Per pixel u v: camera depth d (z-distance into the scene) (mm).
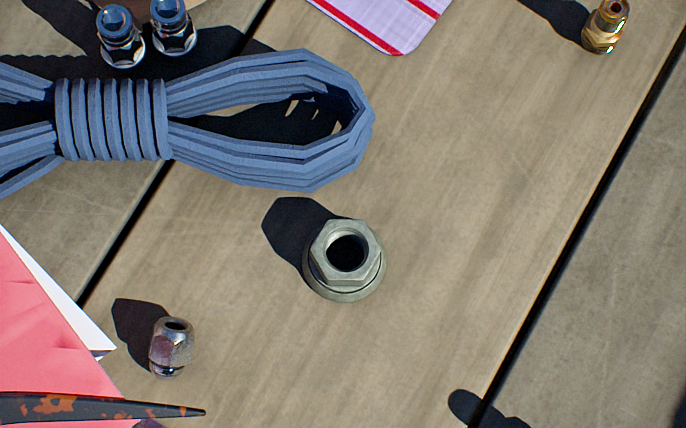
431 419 685
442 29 739
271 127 723
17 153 678
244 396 686
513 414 686
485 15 741
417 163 719
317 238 680
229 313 697
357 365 691
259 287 700
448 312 699
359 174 717
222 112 724
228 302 698
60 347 595
